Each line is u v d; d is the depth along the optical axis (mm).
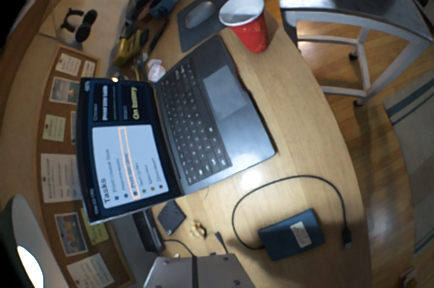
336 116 884
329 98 901
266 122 293
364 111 814
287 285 258
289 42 281
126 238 358
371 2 189
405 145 685
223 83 313
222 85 314
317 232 238
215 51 326
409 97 664
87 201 174
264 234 271
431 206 530
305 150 267
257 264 285
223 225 315
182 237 354
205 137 321
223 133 309
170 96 363
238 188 307
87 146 205
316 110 262
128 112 300
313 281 240
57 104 240
